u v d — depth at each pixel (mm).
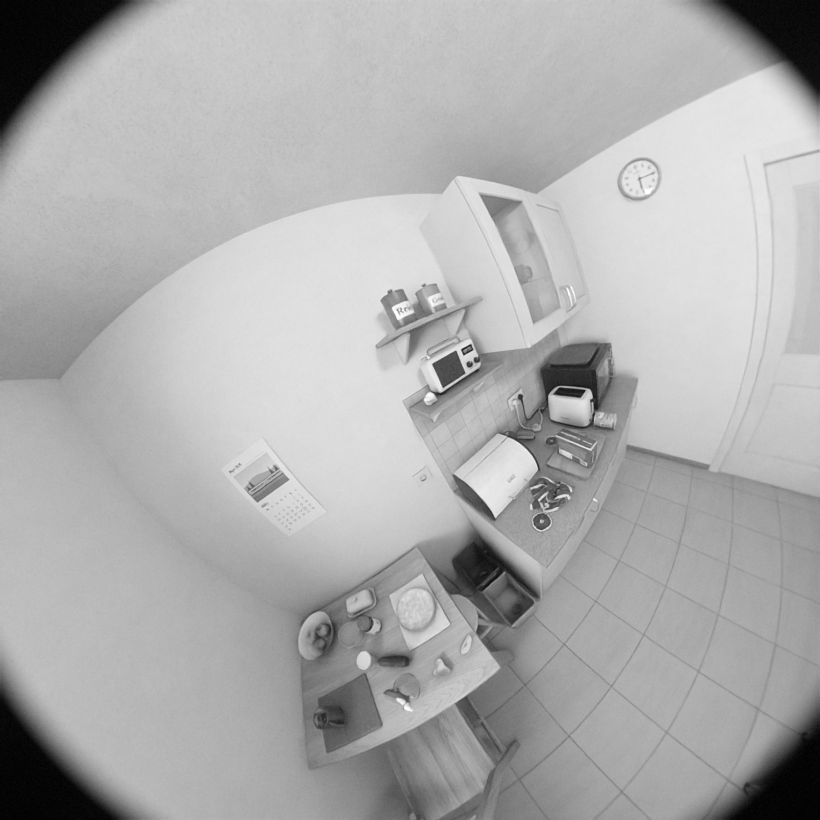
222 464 511
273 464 605
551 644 591
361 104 180
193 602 309
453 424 946
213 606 367
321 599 762
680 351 687
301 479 667
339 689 354
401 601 673
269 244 460
